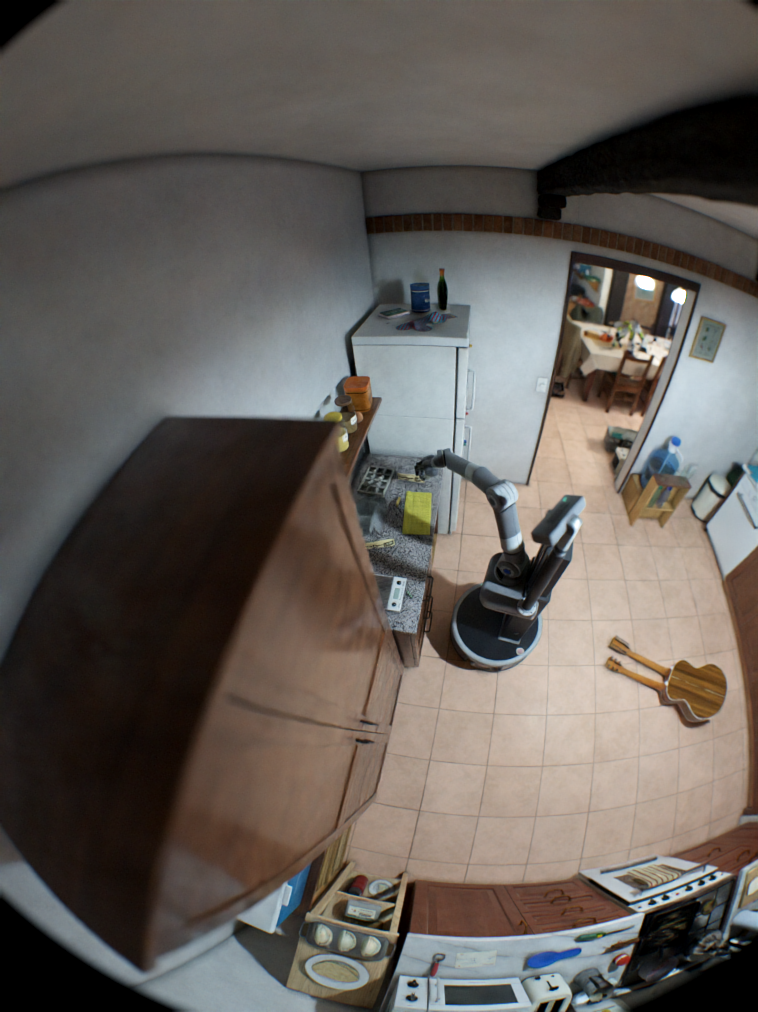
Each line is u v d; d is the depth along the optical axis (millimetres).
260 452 522
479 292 1957
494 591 1446
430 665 1996
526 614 1340
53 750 149
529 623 1580
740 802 652
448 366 1669
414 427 1998
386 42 181
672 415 2199
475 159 1163
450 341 1567
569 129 499
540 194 1402
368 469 2052
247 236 792
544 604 1389
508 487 1209
